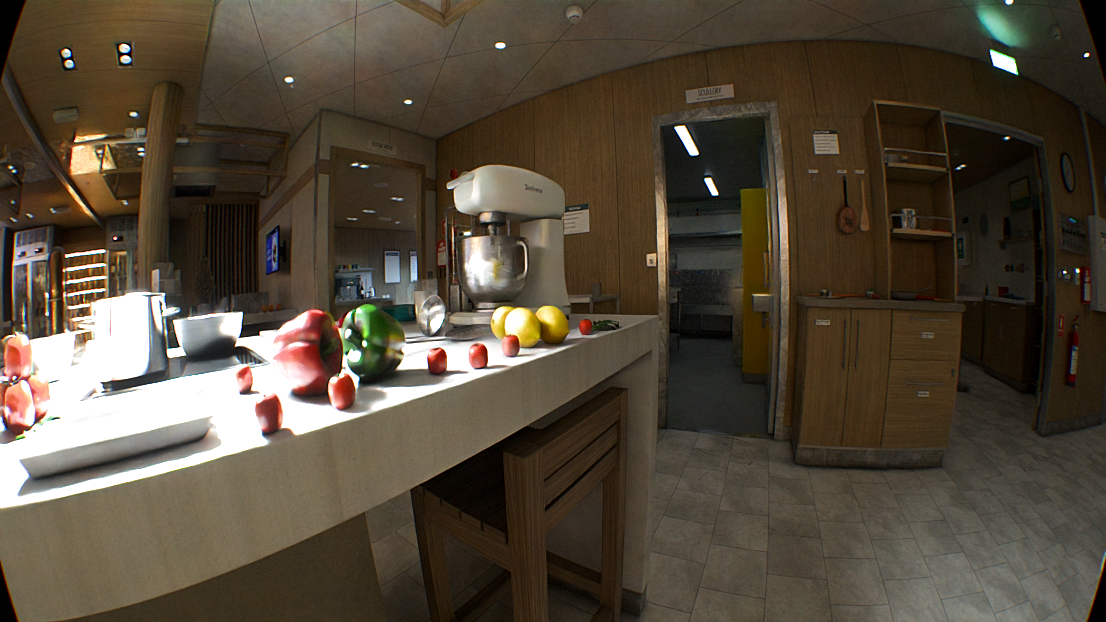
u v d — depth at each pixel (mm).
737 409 3239
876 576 958
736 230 7269
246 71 1930
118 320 271
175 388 330
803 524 1473
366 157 3486
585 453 792
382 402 349
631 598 1198
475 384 448
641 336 1009
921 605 685
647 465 1139
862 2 1394
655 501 1958
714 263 7610
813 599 1018
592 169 3202
